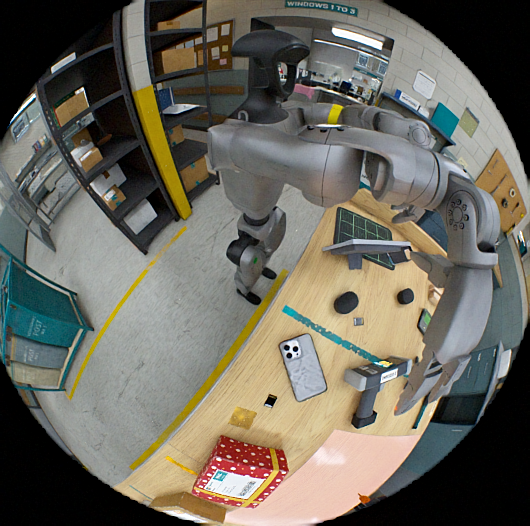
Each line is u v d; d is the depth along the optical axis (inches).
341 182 4.67
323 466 5.51
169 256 52.40
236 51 5.56
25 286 12.87
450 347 2.07
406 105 27.11
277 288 49.30
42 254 45.77
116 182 40.52
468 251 2.14
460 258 2.46
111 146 29.28
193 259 52.41
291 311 13.93
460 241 2.46
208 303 46.00
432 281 4.46
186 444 6.92
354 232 18.45
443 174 2.66
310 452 6.91
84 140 28.32
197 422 8.49
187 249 54.04
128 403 26.57
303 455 6.76
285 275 51.41
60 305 27.23
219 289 48.24
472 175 24.10
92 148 23.67
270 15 18.83
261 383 10.85
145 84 18.13
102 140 32.84
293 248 56.22
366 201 19.74
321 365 11.61
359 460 5.01
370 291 14.98
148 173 44.05
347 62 139.08
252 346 12.38
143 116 23.91
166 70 21.47
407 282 15.53
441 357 2.24
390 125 6.41
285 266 52.89
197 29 13.30
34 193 32.01
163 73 21.92
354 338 12.70
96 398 23.06
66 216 60.62
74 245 51.38
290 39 4.13
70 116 10.61
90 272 46.33
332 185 4.78
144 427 23.12
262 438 8.07
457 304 2.26
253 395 10.28
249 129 6.22
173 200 51.22
